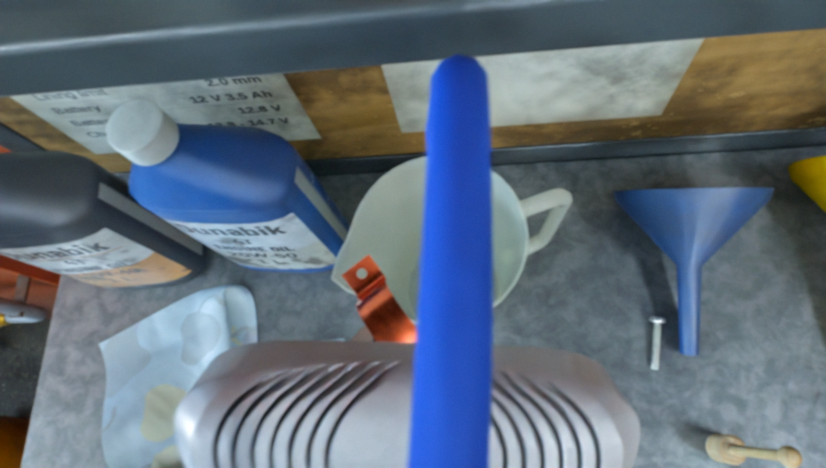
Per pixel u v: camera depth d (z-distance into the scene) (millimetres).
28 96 411
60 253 411
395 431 103
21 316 997
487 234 55
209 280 525
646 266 479
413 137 479
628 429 105
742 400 436
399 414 103
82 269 453
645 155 512
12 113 435
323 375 109
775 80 402
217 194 347
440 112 62
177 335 505
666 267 476
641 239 487
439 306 51
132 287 517
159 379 483
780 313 453
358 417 103
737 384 440
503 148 499
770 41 360
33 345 1498
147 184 346
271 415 103
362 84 402
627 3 80
